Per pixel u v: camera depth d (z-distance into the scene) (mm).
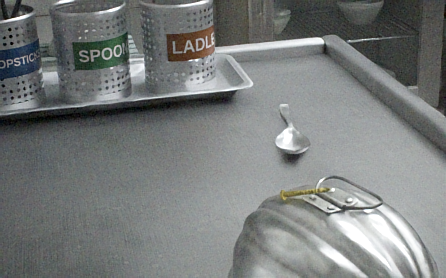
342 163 909
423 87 2676
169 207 827
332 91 1132
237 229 779
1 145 998
